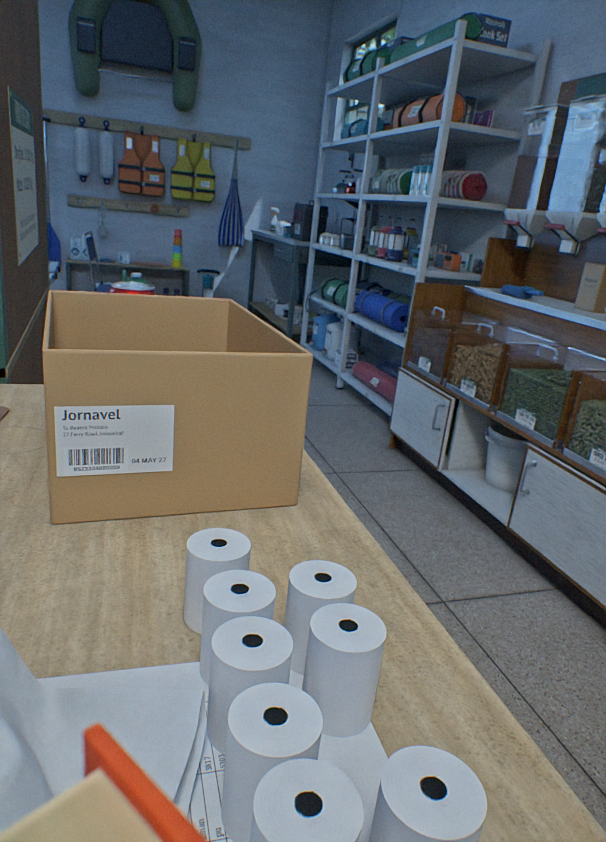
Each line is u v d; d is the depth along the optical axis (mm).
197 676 363
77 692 312
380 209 4703
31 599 416
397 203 3897
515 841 286
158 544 498
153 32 5127
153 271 5961
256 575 368
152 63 5203
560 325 2398
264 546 512
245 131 5766
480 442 2721
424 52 3039
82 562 463
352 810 229
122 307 750
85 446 494
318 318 4721
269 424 546
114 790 70
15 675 307
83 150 5292
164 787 268
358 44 5308
